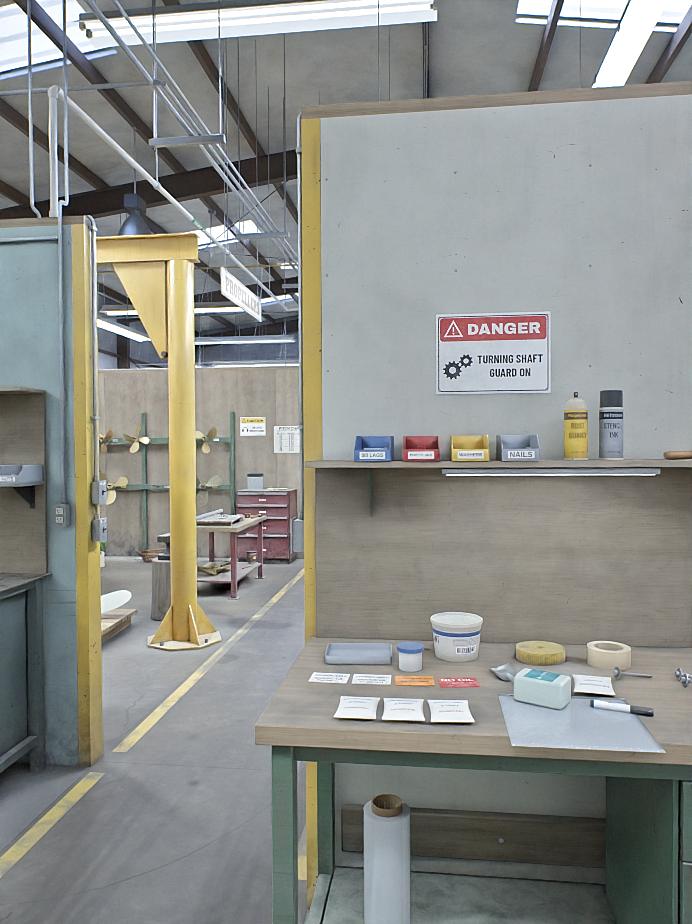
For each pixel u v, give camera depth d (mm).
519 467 1950
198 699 4145
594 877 2143
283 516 8864
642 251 2091
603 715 1561
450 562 2156
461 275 2157
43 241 3252
